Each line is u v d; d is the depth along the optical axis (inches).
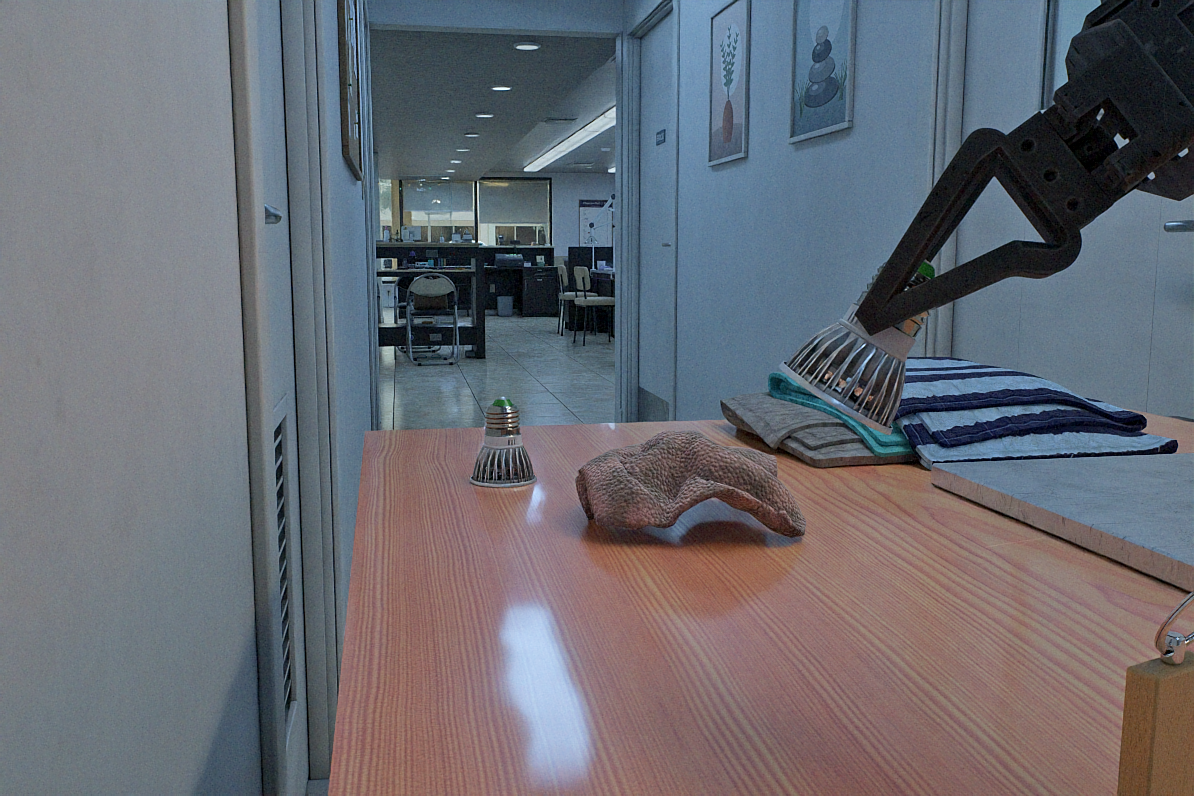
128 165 20.83
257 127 35.71
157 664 22.23
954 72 91.03
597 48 265.98
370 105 203.87
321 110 71.85
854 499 28.98
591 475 25.48
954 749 14.41
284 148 70.43
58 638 16.00
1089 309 75.58
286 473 66.93
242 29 33.90
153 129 23.06
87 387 17.75
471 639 18.48
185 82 26.72
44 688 15.35
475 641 18.39
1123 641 18.43
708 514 27.31
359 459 124.73
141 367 21.44
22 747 14.45
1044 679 16.78
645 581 21.74
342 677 16.84
